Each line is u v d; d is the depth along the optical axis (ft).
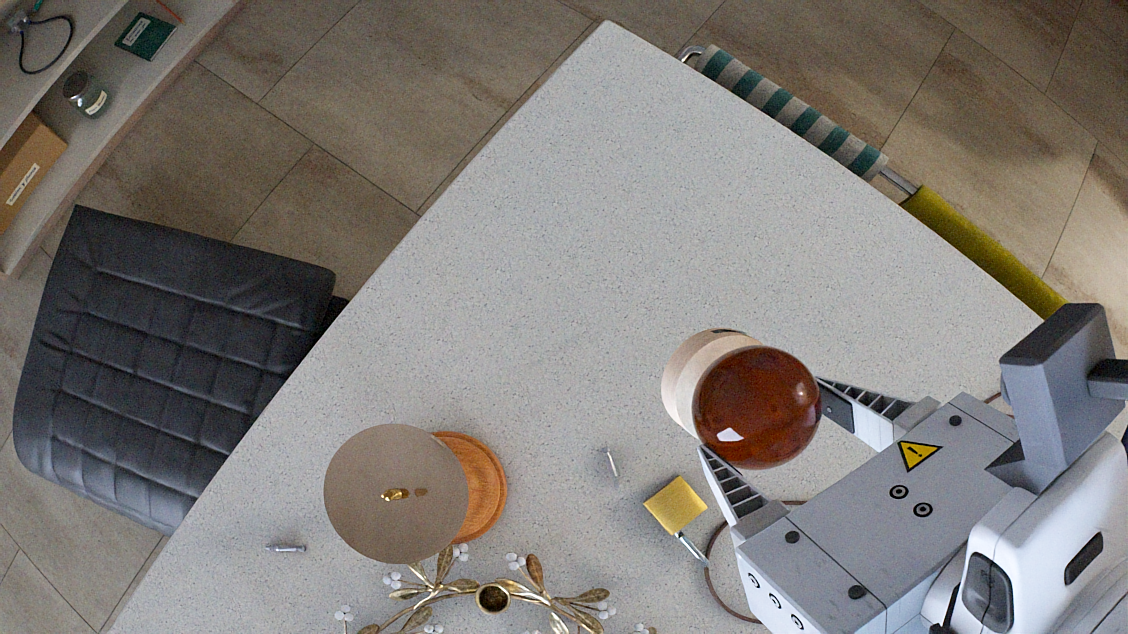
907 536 0.875
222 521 2.097
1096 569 0.643
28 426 4.097
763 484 2.137
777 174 2.343
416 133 5.059
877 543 0.884
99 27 4.022
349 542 1.438
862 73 5.203
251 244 4.886
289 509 2.110
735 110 2.391
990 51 5.292
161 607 2.029
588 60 2.427
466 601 2.060
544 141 2.361
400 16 5.277
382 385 2.193
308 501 2.117
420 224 2.300
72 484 4.180
